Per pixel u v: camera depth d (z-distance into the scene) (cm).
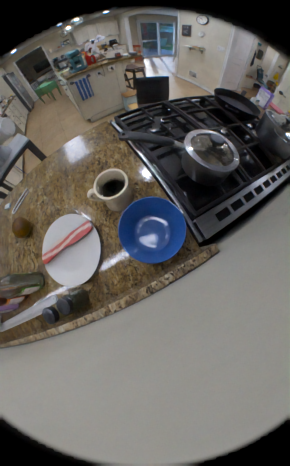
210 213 34.0
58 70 96.4
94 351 10.9
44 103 203.7
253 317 5.3
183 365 5.1
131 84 178.8
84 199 39.7
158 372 5.3
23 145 56.8
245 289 8.4
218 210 34.0
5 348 22.2
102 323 21.0
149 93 88.3
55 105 190.2
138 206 33.0
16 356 13.3
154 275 34.2
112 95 128.8
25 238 39.6
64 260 36.6
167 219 35.2
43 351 14.6
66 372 7.4
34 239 39.2
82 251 36.6
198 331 7.4
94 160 41.7
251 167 38.7
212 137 23.8
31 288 30.2
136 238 35.8
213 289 12.2
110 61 70.7
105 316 24.9
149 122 39.2
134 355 8.0
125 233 32.8
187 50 90.7
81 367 8.0
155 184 38.8
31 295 36.5
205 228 33.6
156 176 38.8
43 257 35.5
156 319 13.0
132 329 13.3
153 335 10.0
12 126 40.5
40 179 42.8
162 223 36.0
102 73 86.7
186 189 38.7
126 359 7.8
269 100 34.9
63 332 24.6
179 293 17.3
